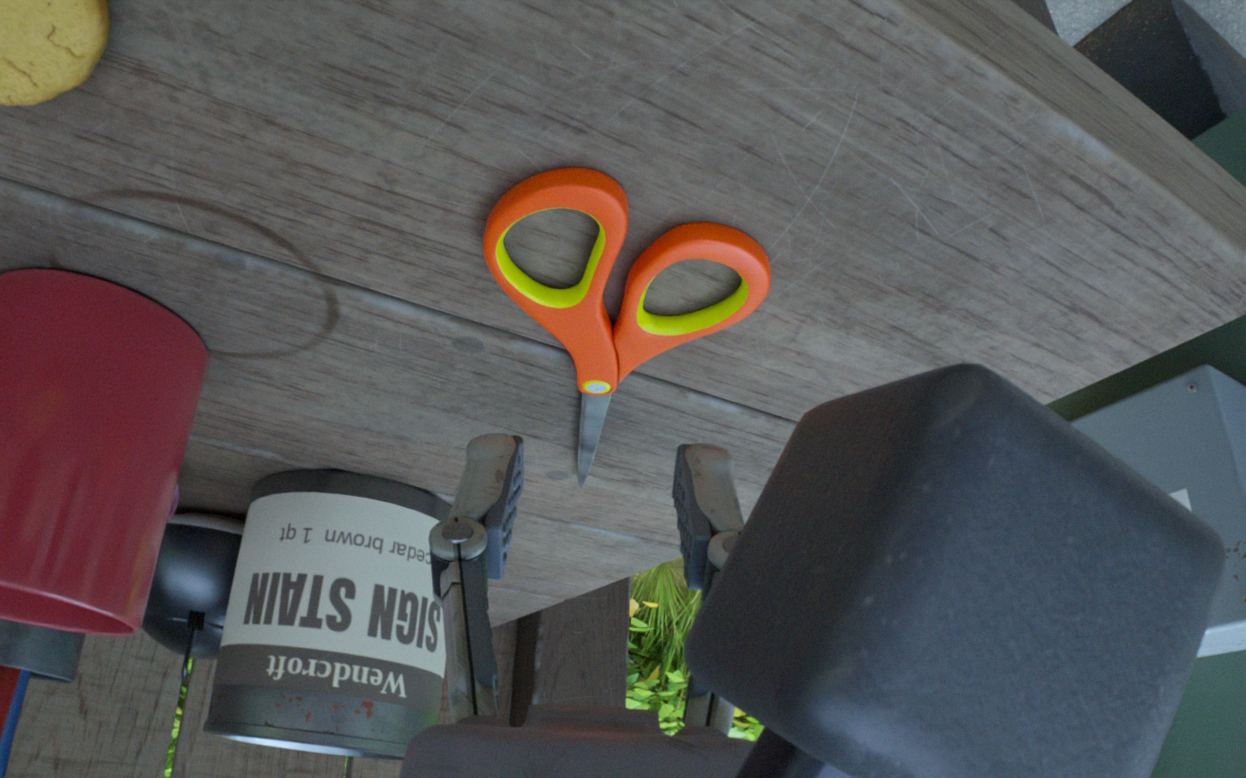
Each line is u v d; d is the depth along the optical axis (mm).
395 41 166
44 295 239
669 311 250
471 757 113
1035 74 174
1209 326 236
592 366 267
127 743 562
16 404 223
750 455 343
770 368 277
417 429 339
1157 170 192
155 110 184
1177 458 712
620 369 269
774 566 53
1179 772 735
